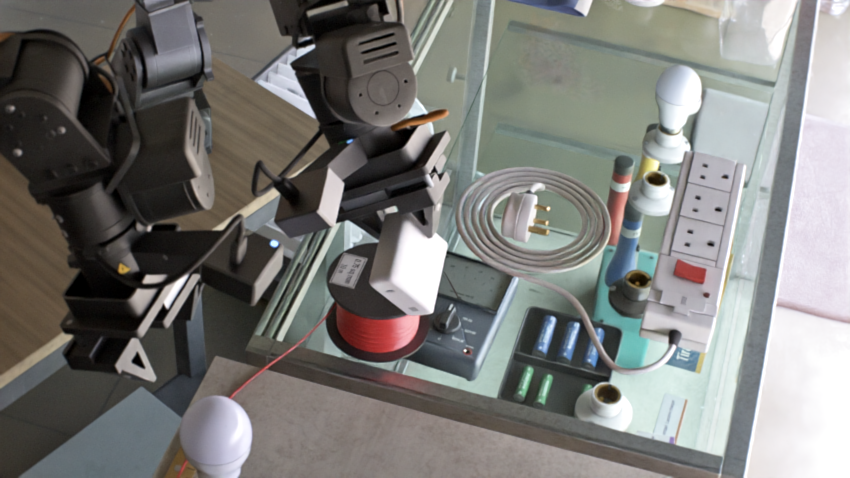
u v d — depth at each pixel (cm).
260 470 120.5
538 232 140.4
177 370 226.4
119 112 97.0
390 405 126.6
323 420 124.9
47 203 97.5
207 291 259.0
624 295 165.7
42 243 154.9
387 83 107.7
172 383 223.7
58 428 234.2
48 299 149.1
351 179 115.1
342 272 129.4
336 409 125.9
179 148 93.2
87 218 96.7
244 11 321.3
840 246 277.2
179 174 94.6
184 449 111.9
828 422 245.8
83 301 100.2
